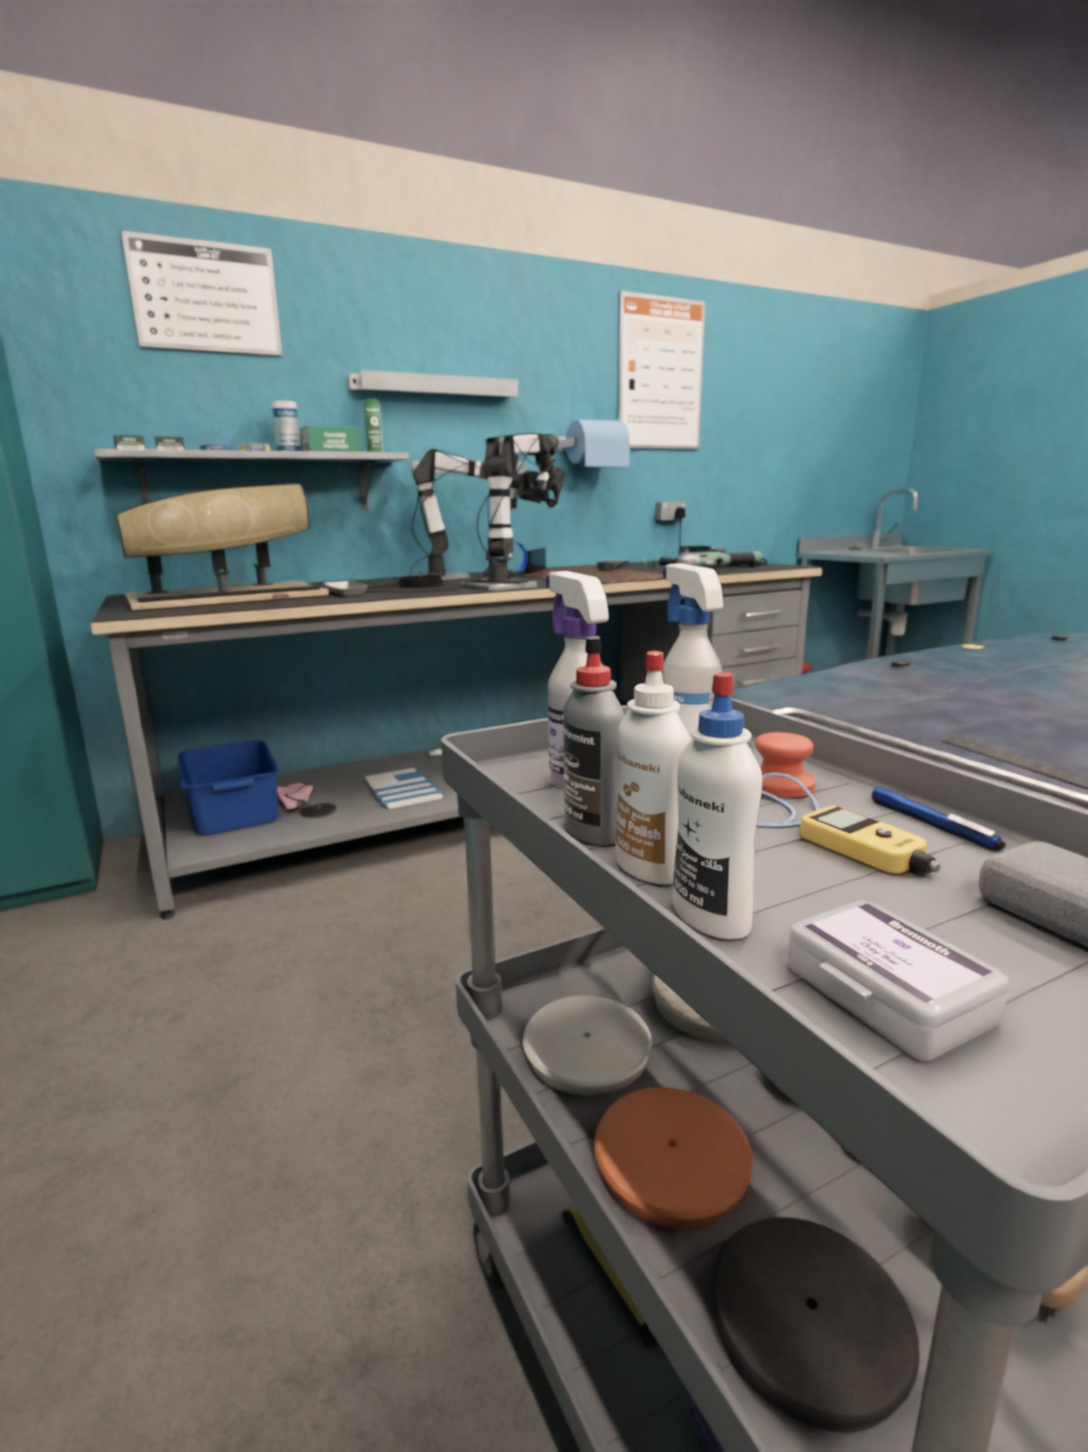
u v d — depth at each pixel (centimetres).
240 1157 138.0
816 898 60.3
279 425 255.3
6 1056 165.1
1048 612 361.0
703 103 308.8
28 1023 175.7
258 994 184.5
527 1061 90.1
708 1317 61.4
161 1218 126.4
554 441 266.7
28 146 218.1
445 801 261.6
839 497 397.1
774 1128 79.7
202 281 244.4
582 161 292.1
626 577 272.4
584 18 279.4
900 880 62.9
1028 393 354.8
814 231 348.9
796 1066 40.4
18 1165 137.3
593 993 102.4
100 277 233.1
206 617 201.5
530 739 96.0
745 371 350.6
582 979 105.4
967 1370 35.7
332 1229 123.8
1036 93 390.5
